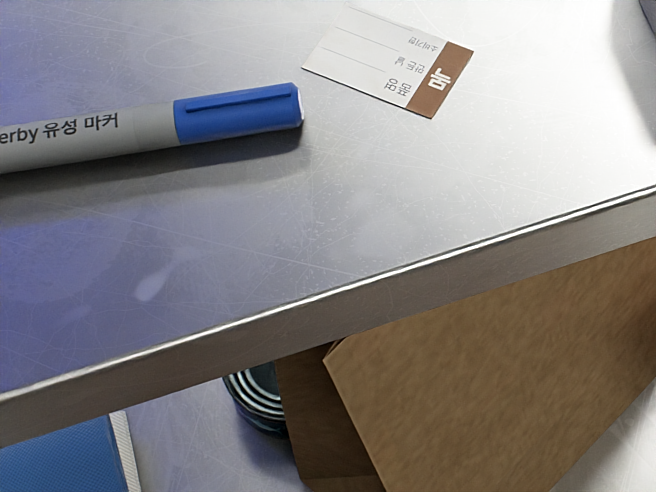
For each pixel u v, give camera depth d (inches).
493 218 22.34
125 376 21.65
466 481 36.82
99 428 39.74
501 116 23.16
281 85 22.82
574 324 37.07
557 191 22.54
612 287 37.62
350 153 22.90
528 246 22.50
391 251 22.12
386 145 22.96
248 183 22.69
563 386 38.15
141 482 40.44
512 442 37.54
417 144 22.96
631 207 22.62
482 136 23.00
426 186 22.61
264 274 21.98
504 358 35.46
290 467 40.57
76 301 21.83
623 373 40.23
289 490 40.27
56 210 22.53
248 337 21.92
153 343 21.50
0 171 22.57
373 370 32.09
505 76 23.50
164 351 21.53
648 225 23.13
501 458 37.49
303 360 34.10
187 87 23.51
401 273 22.01
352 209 22.45
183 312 21.72
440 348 33.39
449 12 24.08
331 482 39.76
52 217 22.48
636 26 23.89
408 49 23.74
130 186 22.70
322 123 23.16
